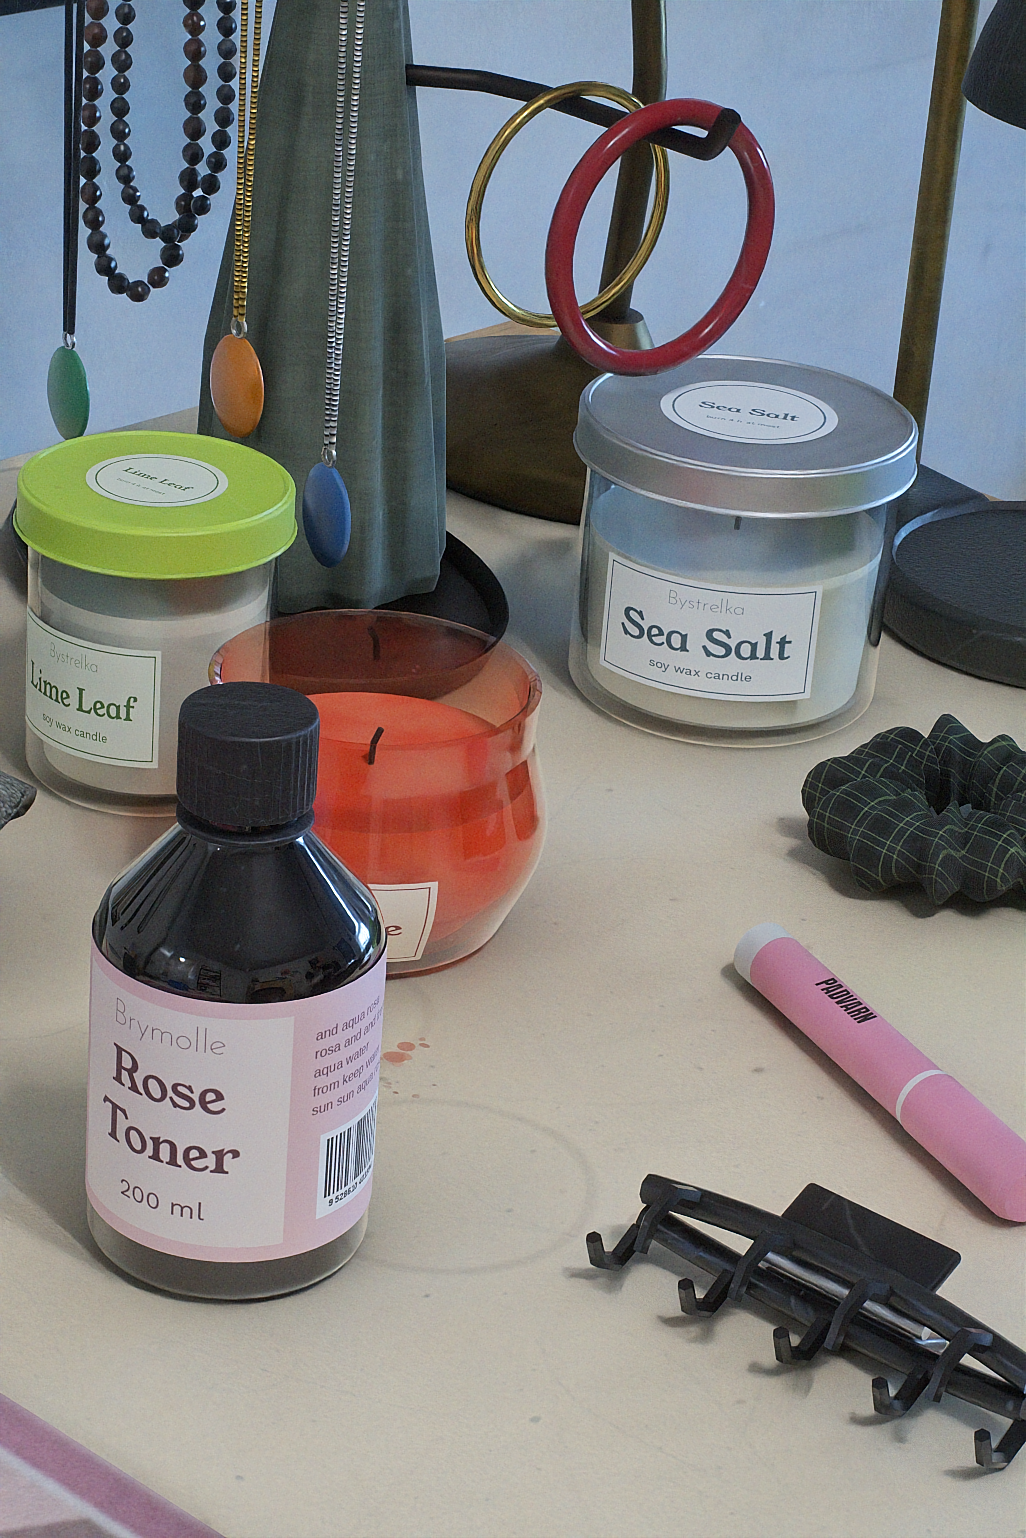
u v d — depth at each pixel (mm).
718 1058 873
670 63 1625
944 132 1124
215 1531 684
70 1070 846
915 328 1152
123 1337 751
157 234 1139
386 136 1040
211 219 1446
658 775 1013
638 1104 851
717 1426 738
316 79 1028
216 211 1447
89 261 1405
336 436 1064
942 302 1856
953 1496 723
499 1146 830
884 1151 840
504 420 1201
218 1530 696
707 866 965
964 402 1905
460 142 1540
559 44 1565
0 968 888
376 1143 827
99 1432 722
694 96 1646
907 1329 752
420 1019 880
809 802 971
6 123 1349
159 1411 729
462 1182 815
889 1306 755
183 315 1454
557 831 977
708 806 998
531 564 1146
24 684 1037
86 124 1130
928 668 1095
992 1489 726
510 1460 723
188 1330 755
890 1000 906
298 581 1077
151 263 1430
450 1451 724
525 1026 881
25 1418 711
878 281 1807
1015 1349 734
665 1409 742
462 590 1108
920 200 1137
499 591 1094
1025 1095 868
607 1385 749
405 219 1051
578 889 948
